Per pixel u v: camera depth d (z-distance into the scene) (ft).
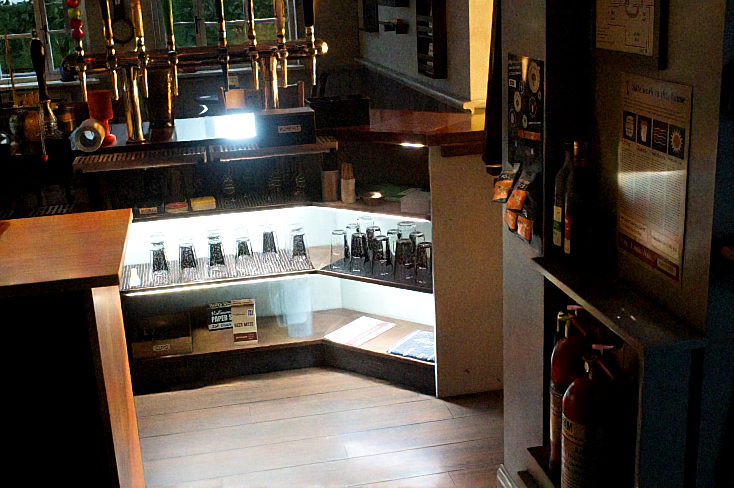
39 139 11.104
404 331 13.196
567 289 6.989
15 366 6.433
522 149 7.981
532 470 8.120
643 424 6.133
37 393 6.518
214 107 26.858
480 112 17.060
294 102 15.377
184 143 11.555
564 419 6.993
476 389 12.181
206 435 11.428
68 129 12.387
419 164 12.749
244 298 13.926
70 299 6.380
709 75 5.600
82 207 13.079
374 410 11.856
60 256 6.834
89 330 6.433
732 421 6.189
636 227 6.736
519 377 8.717
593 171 7.387
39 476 6.693
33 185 12.863
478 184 11.391
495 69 8.668
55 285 6.296
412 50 20.950
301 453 10.879
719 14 5.428
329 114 11.879
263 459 10.787
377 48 24.712
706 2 5.549
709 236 5.787
